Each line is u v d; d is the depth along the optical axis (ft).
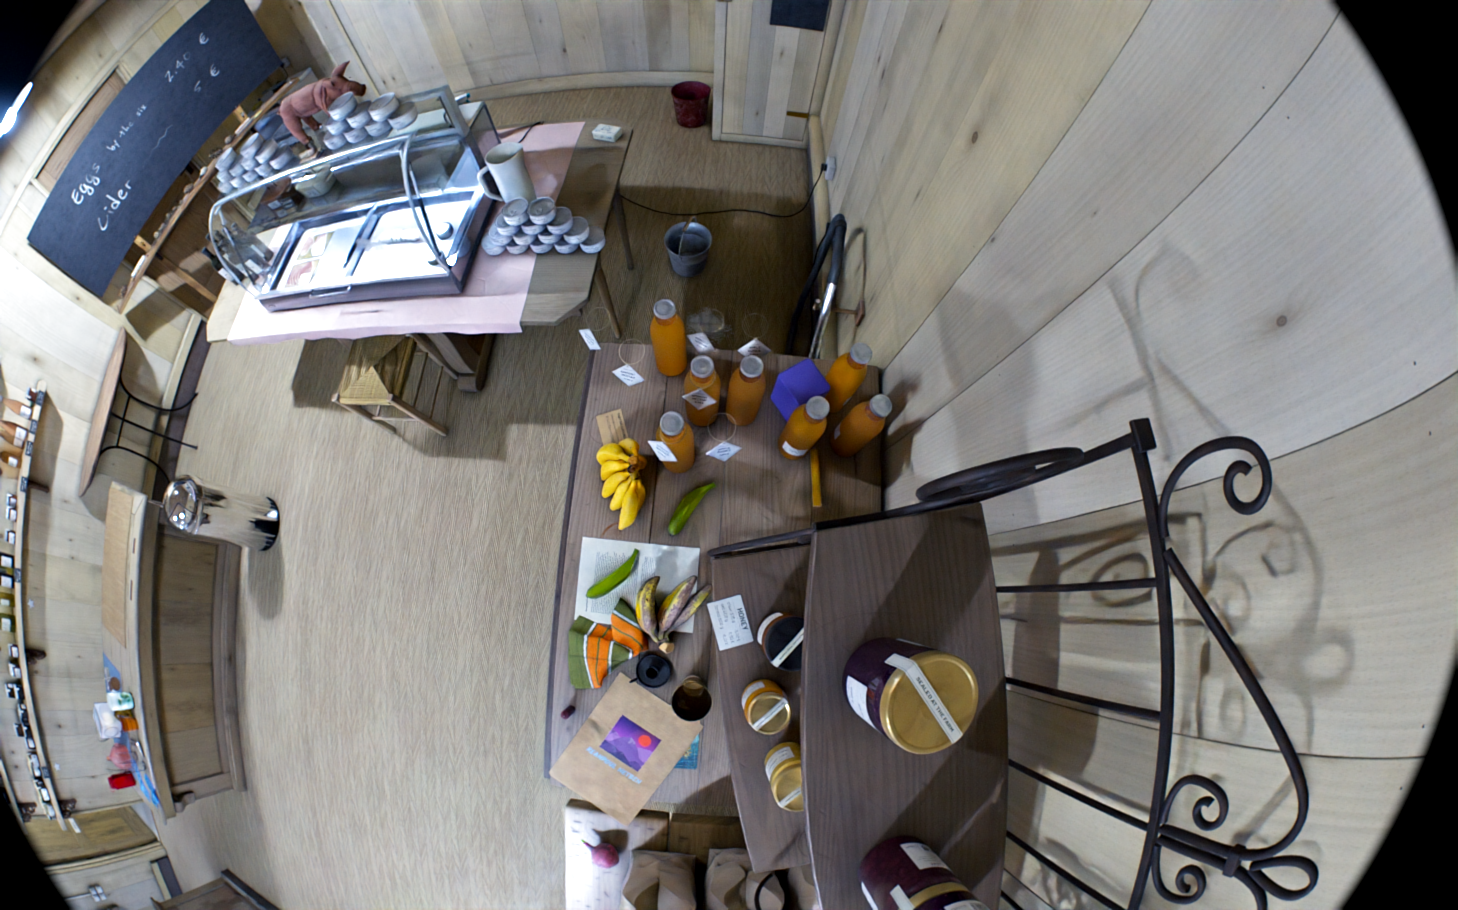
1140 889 0.497
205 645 4.839
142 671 3.068
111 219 2.851
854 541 1.493
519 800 5.303
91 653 3.044
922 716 0.996
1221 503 0.833
